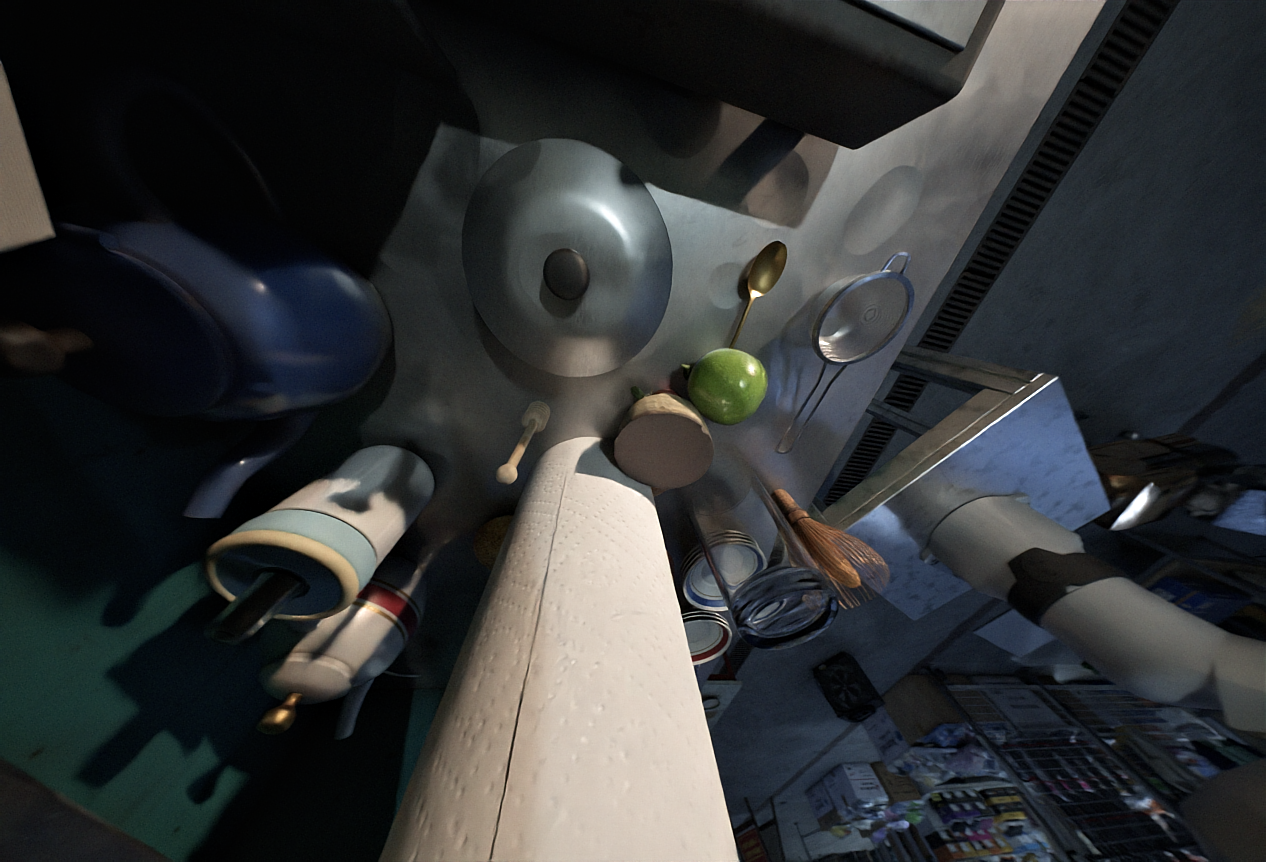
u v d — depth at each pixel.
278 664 0.246
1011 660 2.623
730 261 0.236
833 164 0.214
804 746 3.106
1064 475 0.487
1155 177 1.007
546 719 0.103
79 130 0.111
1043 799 2.002
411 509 0.252
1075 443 0.457
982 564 0.462
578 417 0.284
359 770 0.382
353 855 0.329
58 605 0.187
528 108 0.187
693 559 0.340
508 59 0.177
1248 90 0.922
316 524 0.185
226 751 0.303
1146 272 1.153
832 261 0.242
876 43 0.127
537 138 0.193
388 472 0.243
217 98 0.173
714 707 1.441
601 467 0.248
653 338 0.257
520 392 0.268
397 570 0.320
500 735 0.101
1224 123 0.955
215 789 0.297
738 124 0.199
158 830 0.256
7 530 0.166
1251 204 1.075
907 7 0.122
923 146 0.214
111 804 0.224
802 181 0.216
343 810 0.353
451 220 0.208
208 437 0.250
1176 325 1.270
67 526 0.186
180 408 0.143
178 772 0.264
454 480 0.302
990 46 0.193
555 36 0.158
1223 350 1.350
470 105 0.184
